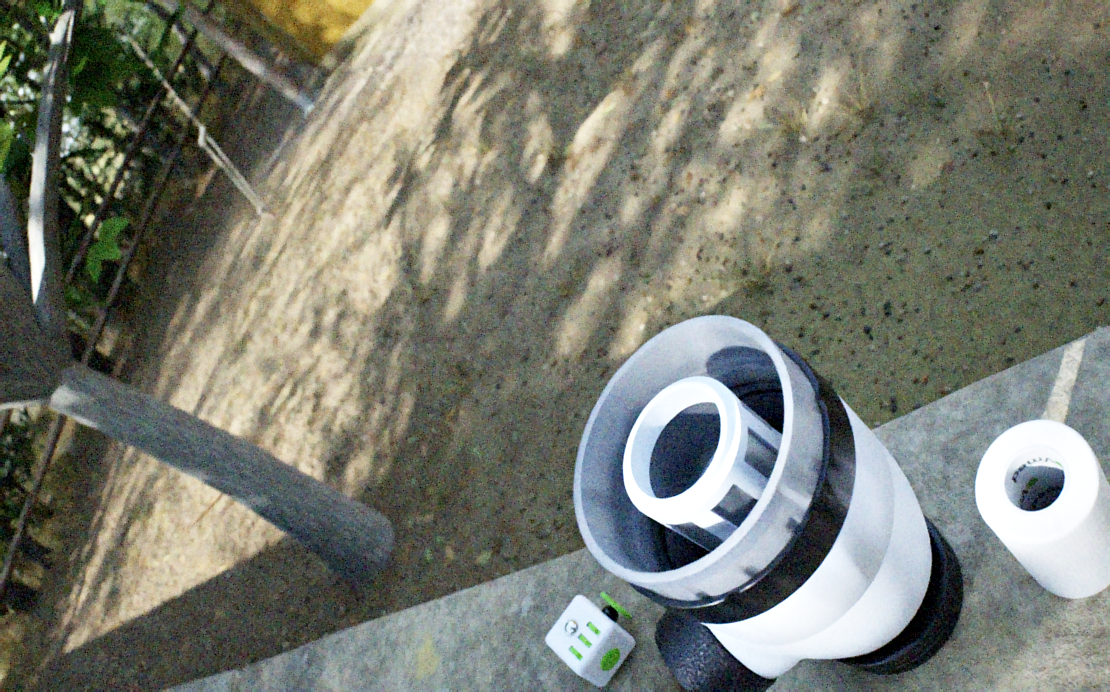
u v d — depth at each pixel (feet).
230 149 21.993
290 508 6.106
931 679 1.043
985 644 1.010
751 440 0.802
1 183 5.574
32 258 4.919
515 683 1.628
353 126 13.285
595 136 7.216
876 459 0.841
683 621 0.995
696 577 0.735
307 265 11.656
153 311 19.876
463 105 9.959
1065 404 1.071
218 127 24.664
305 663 2.262
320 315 10.309
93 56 4.887
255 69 15.717
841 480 0.760
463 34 11.275
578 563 1.659
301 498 6.160
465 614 1.845
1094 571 0.872
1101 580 0.898
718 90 6.156
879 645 0.957
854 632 0.871
